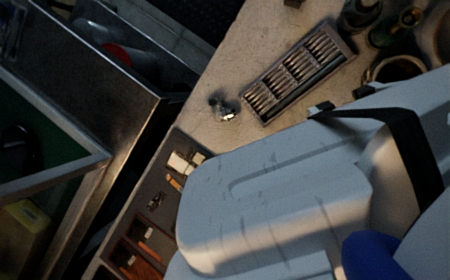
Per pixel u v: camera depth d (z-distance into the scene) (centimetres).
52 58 49.7
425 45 28.7
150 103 45.0
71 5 143.0
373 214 7.8
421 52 28.9
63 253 57.8
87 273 57.0
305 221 7.2
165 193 46.5
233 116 39.0
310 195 7.7
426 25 28.3
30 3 49.1
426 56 28.8
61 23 48.1
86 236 56.4
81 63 47.9
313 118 13.2
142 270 50.8
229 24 121.7
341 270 7.6
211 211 9.3
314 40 35.4
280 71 36.7
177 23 129.6
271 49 37.8
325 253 7.3
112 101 47.2
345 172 7.9
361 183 7.2
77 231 55.4
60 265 58.8
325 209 7.1
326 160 9.5
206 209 9.6
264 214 7.9
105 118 48.3
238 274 8.0
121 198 109.7
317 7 35.2
